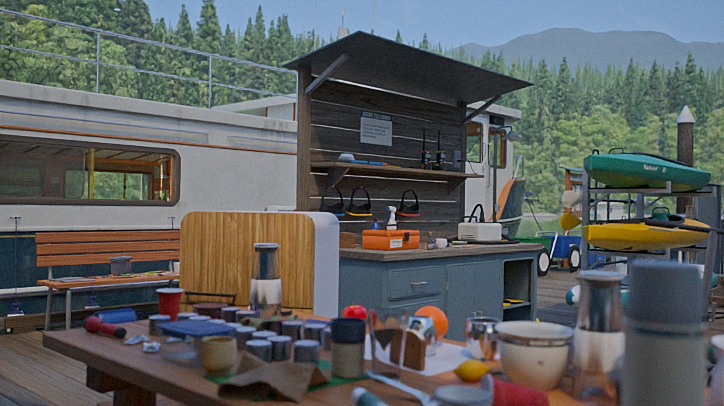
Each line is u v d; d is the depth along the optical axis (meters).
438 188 4.657
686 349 0.743
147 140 6.792
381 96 4.200
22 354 4.792
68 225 6.217
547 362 1.299
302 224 2.517
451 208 4.776
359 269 3.403
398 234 3.539
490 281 4.014
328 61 3.690
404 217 4.380
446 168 4.485
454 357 1.618
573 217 6.309
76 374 4.259
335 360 1.396
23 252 5.924
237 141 7.639
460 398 1.064
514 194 12.523
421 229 4.517
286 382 1.244
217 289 2.570
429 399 1.256
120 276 5.729
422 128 4.516
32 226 5.979
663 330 0.747
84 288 6.293
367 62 3.774
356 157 4.034
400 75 4.084
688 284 0.750
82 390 3.900
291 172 8.250
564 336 1.304
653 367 0.752
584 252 6.343
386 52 3.636
